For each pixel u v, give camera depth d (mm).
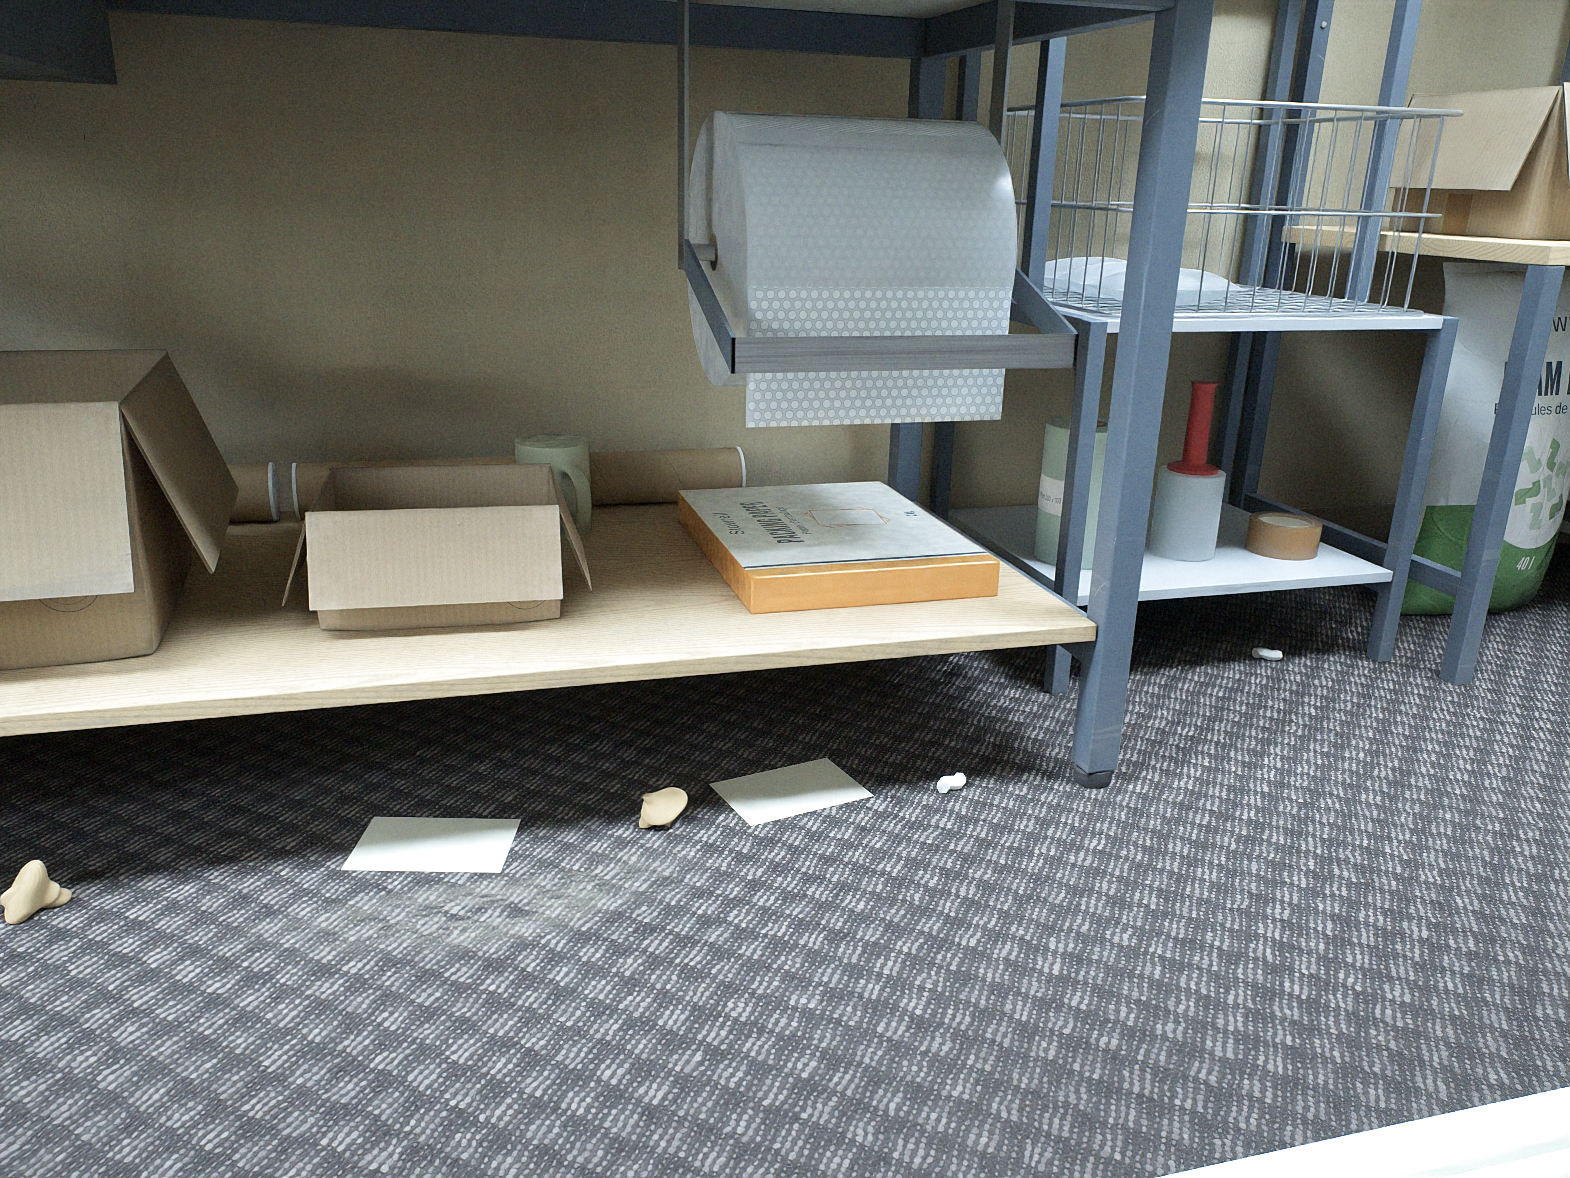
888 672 1750
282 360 1718
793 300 1304
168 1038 988
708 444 1932
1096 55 1912
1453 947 1155
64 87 1548
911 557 1444
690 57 1745
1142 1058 996
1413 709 1678
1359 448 2292
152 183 1607
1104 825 1353
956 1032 1019
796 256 1289
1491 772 1504
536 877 1223
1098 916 1185
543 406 1840
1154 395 1290
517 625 1319
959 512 2048
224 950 1098
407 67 1648
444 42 1651
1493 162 1719
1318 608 2068
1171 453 2179
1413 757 1537
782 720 1587
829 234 1294
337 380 1747
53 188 1579
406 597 1256
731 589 1452
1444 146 1810
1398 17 1723
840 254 1302
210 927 1130
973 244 1341
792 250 1286
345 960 1089
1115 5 1163
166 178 1610
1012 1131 916
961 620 1373
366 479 1430
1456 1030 1042
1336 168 2093
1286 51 1952
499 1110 922
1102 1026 1032
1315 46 1953
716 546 1510
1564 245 1576
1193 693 1709
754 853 1277
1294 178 1919
